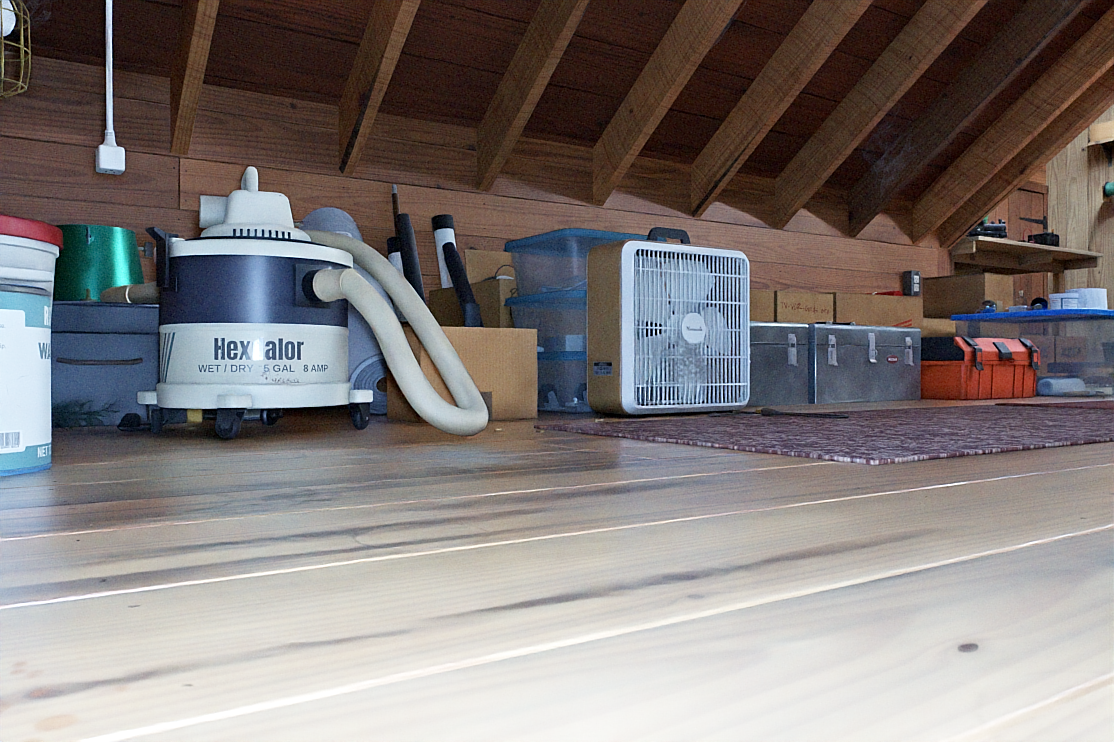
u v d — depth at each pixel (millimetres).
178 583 442
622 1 2611
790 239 3665
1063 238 5864
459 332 1729
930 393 2857
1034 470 909
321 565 483
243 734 260
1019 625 367
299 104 2530
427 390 1260
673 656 329
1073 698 294
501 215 2900
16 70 2146
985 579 447
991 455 1063
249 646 342
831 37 2796
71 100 2211
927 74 3367
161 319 1398
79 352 1612
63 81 2202
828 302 3031
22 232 1162
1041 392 3148
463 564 483
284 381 1361
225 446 1211
